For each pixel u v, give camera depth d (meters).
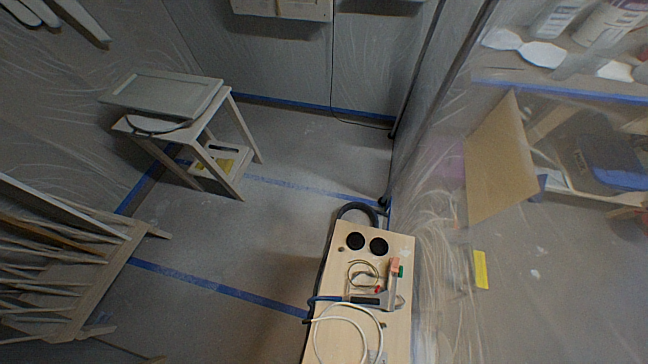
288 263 1.418
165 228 1.567
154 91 1.032
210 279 1.384
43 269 1.143
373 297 0.600
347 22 1.348
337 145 1.906
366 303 0.593
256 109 2.174
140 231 1.296
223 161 1.556
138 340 1.233
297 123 2.057
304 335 1.219
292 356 1.174
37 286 0.914
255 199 1.663
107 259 1.174
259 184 1.729
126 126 1.065
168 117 1.033
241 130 1.457
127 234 1.242
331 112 2.049
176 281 1.384
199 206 1.648
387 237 0.709
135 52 1.452
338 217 1.454
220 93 1.171
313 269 1.394
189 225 1.573
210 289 1.354
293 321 1.255
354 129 1.995
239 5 1.320
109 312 1.302
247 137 1.514
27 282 0.876
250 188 1.713
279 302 1.306
